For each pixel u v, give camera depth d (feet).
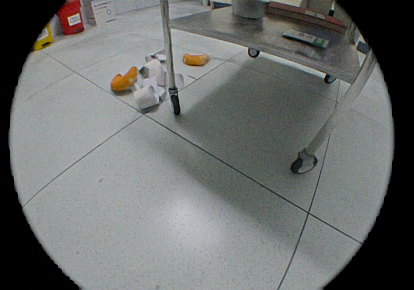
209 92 2.361
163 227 1.196
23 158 1.529
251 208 1.303
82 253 1.034
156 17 5.489
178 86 2.418
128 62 2.984
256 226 1.211
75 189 1.355
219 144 1.732
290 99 2.306
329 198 1.350
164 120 1.956
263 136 1.820
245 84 2.529
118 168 1.514
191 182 1.442
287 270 1.010
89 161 1.552
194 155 1.632
